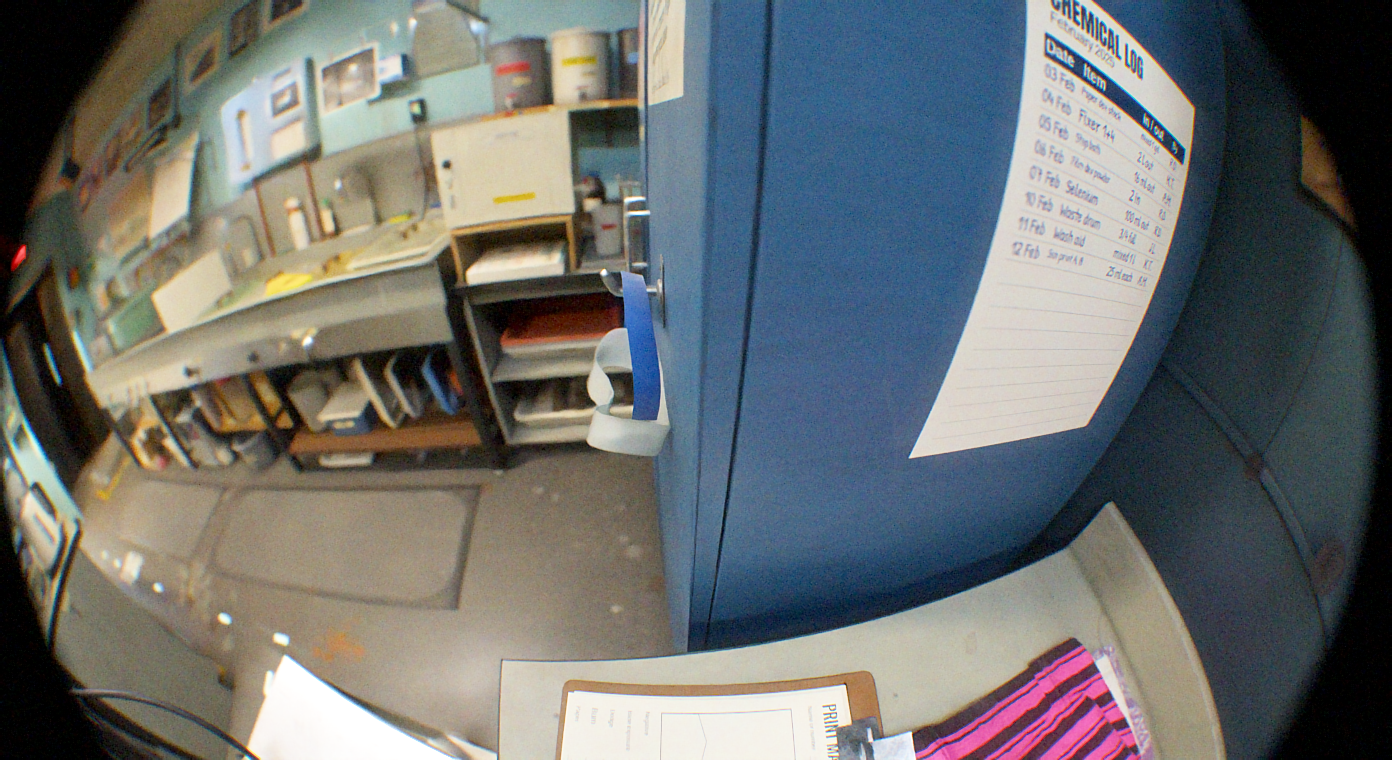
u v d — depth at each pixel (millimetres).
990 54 100
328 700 327
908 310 177
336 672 860
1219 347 167
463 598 1169
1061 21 80
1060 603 302
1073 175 132
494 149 925
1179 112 90
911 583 398
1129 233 153
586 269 1190
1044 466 296
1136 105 98
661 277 341
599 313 1705
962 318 183
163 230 857
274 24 657
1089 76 96
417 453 1665
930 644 297
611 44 1233
